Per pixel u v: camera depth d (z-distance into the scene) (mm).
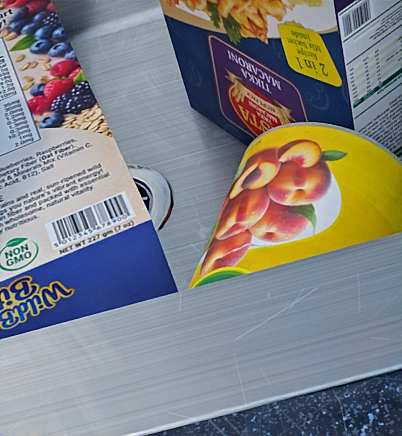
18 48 515
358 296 258
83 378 262
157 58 579
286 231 371
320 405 243
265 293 267
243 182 404
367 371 243
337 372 245
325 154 392
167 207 498
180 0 473
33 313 429
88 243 414
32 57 507
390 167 398
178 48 508
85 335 272
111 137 453
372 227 381
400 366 242
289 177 388
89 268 421
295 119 451
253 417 245
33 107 480
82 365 265
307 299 261
